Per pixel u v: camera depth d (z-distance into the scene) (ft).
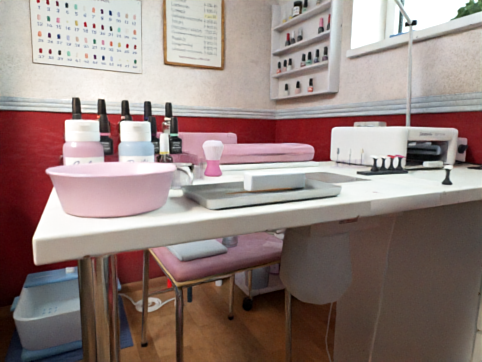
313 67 5.241
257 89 6.281
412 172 2.465
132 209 1.096
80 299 1.090
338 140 3.053
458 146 3.136
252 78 6.202
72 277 4.705
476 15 3.123
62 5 4.667
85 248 0.943
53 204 1.261
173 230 1.057
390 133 2.541
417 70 3.792
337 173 2.351
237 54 6.000
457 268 2.342
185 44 5.527
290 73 5.819
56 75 4.762
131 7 5.077
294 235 2.097
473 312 2.260
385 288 2.915
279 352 4.150
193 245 3.209
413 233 2.641
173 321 4.784
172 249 3.192
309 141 5.629
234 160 2.406
